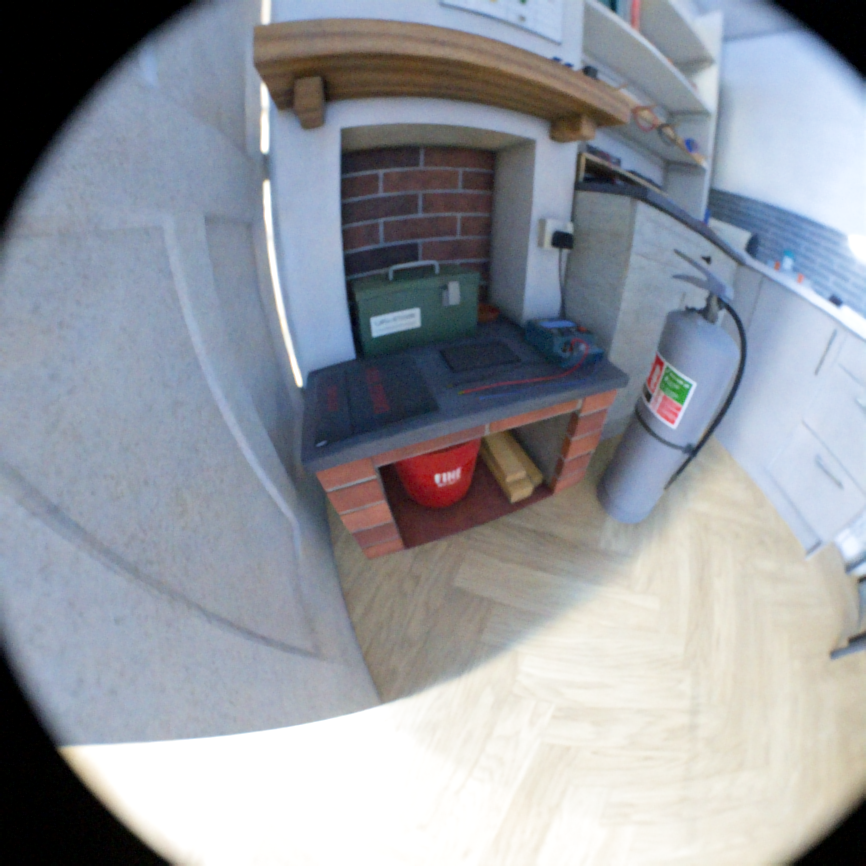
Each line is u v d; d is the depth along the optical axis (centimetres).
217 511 22.5
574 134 32.5
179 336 17.3
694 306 69.3
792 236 48.5
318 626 36.7
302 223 35.7
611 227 48.8
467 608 62.8
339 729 33.4
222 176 16.1
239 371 34.8
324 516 73.7
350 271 64.1
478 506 83.8
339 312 53.3
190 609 10.9
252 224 34.8
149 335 11.7
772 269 50.8
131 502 8.6
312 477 73.7
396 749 32.4
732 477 93.9
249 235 34.9
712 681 37.7
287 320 65.2
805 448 59.0
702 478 93.9
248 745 20.6
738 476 94.2
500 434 94.7
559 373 59.7
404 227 61.8
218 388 27.1
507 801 22.8
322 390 51.2
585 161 48.4
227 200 20.4
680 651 48.0
